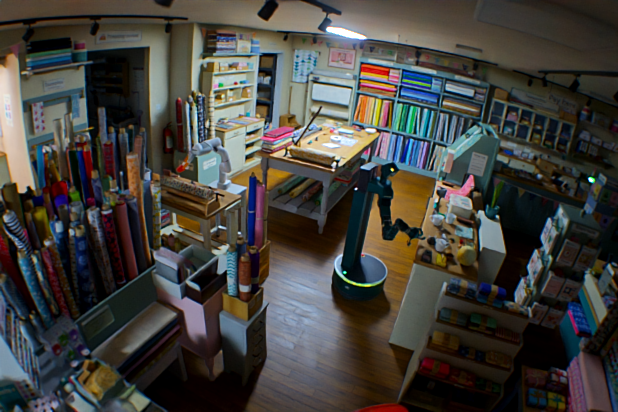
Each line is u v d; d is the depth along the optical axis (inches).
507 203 181.92
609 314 61.75
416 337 101.67
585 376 54.37
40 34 106.49
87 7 74.85
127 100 212.72
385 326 114.07
